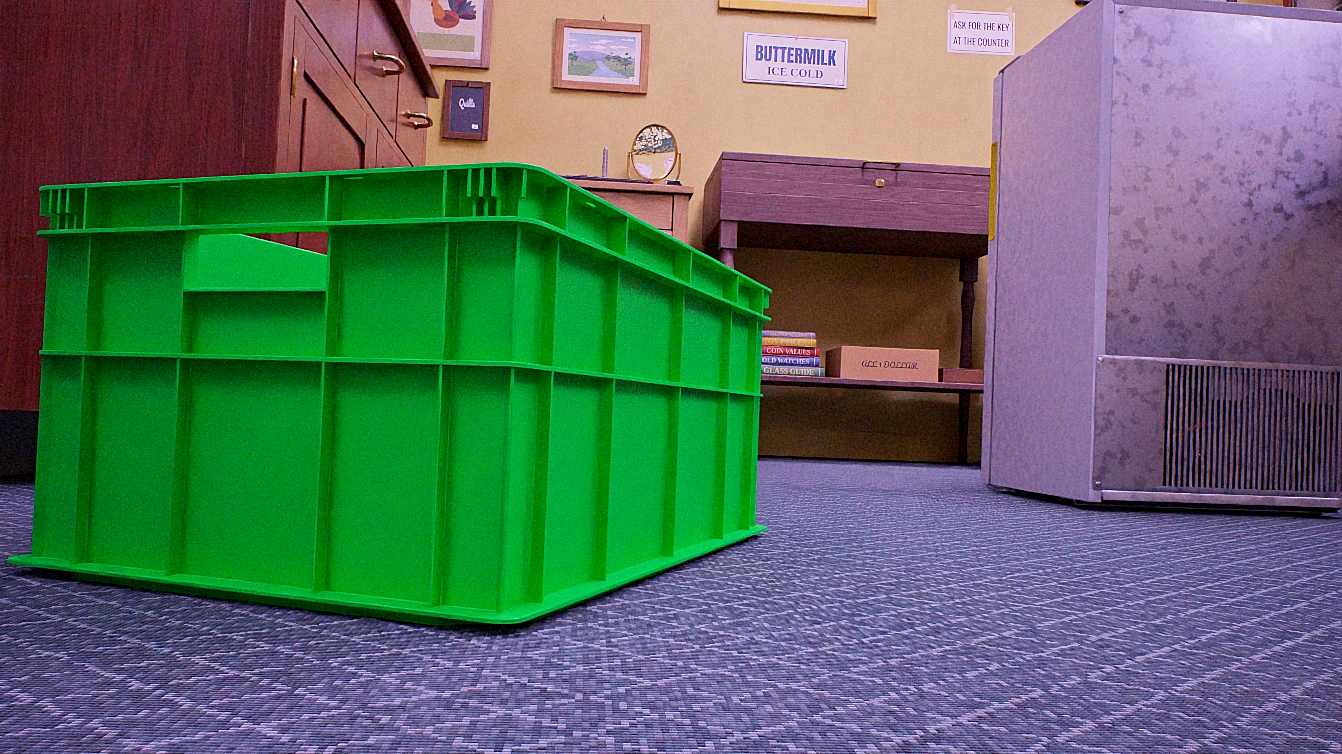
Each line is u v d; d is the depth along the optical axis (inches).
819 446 137.14
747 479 42.87
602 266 28.47
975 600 30.26
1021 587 33.09
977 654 23.08
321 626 23.16
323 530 25.04
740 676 20.27
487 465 23.72
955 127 140.05
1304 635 26.81
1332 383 67.55
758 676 20.33
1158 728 17.81
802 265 137.99
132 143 51.95
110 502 27.53
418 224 24.07
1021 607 29.38
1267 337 66.95
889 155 139.25
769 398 137.24
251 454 26.01
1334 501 66.96
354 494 24.92
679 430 35.12
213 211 26.72
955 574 35.41
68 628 21.88
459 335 24.10
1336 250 67.50
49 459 28.34
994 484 80.51
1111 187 66.27
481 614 23.12
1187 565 40.38
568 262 26.40
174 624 22.71
